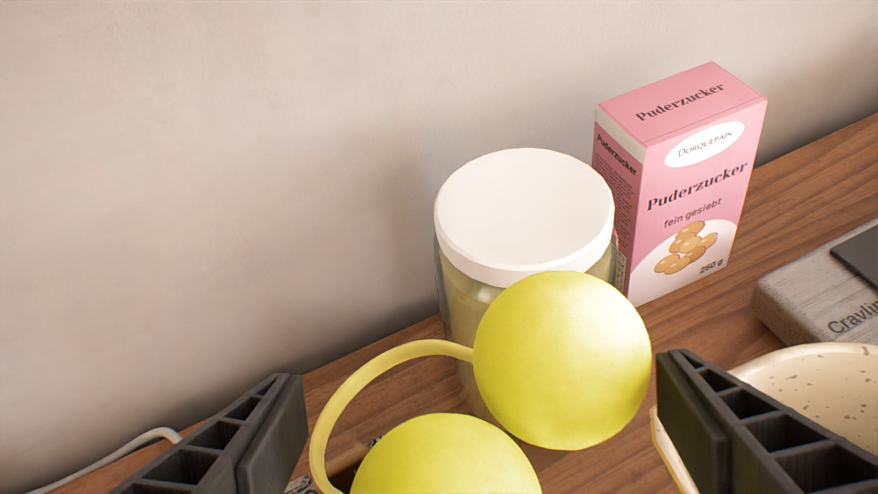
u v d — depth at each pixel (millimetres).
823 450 88
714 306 452
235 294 419
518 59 407
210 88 336
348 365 447
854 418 250
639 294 447
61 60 300
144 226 365
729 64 491
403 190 428
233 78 338
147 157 343
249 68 339
